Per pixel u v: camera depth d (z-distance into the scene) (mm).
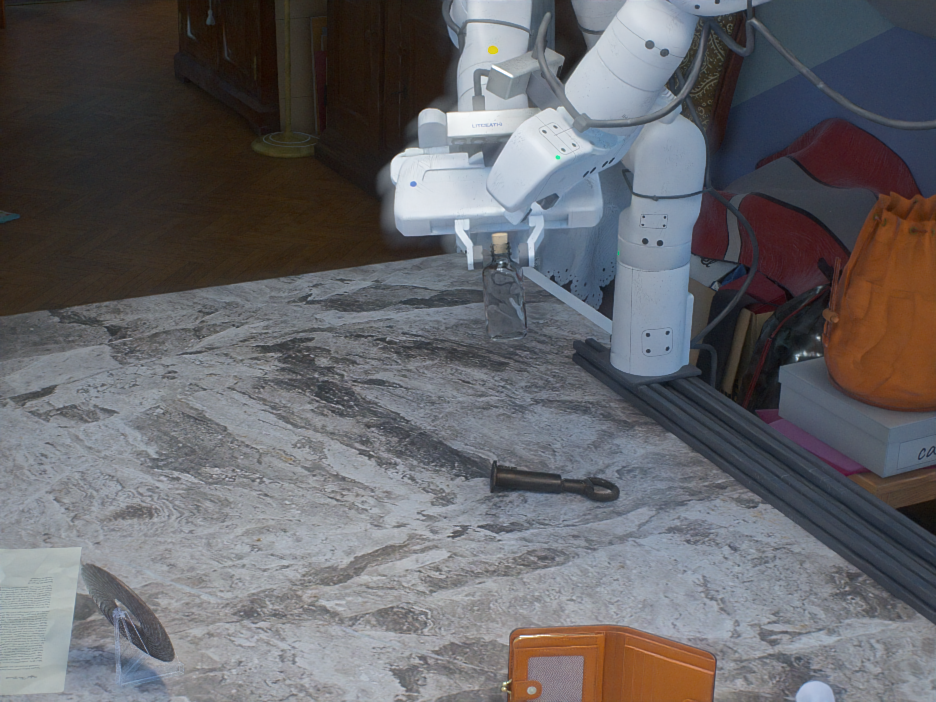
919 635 1857
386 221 5740
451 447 2227
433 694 1734
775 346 3932
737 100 4831
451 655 1798
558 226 1814
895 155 4313
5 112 6755
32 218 5671
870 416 3461
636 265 2302
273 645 1806
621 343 2352
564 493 2123
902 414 3474
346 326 2575
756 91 4752
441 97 5453
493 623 1855
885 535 2025
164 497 2086
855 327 3476
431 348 2510
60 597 1877
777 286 4249
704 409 2320
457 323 2597
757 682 1769
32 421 2261
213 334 2534
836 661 1808
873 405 3499
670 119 1700
